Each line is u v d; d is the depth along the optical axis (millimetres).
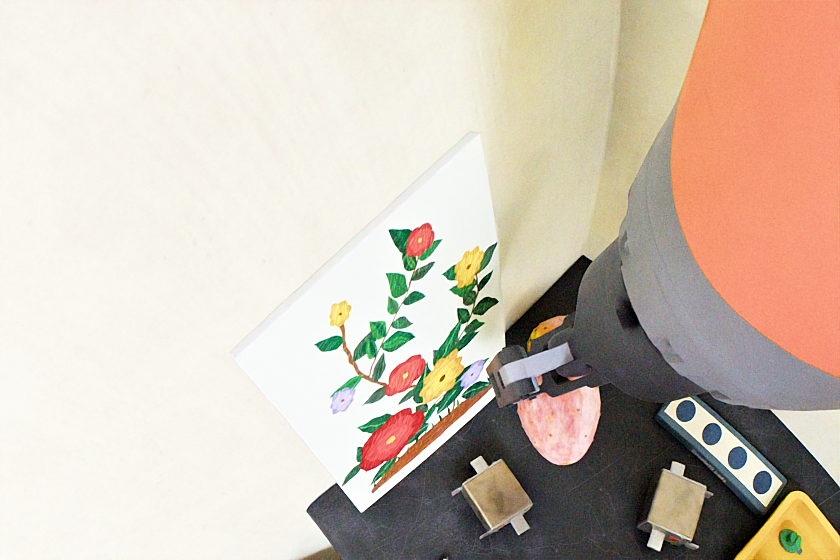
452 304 289
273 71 150
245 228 204
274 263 228
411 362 317
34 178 152
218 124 161
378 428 361
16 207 157
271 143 175
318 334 266
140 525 369
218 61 141
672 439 292
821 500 187
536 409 247
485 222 245
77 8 113
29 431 244
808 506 186
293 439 374
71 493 300
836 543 163
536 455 371
